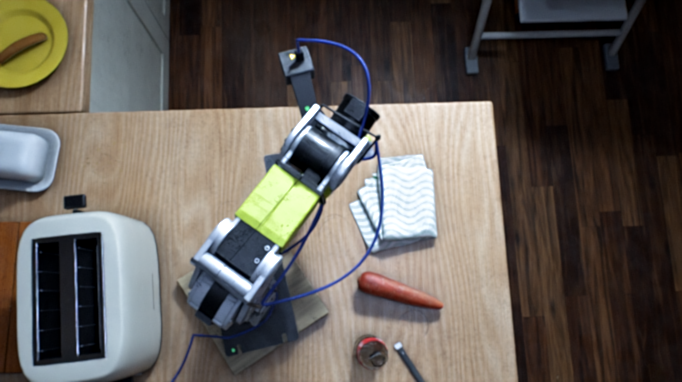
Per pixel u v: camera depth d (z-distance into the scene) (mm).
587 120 2080
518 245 1989
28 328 847
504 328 1053
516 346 1926
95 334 913
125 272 879
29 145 1032
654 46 2141
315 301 1033
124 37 1520
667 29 2156
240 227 657
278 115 1116
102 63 1356
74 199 912
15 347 1006
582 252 1991
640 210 2024
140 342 910
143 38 1690
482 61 2111
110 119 1105
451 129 1121
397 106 1126
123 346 852
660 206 2029
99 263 867
